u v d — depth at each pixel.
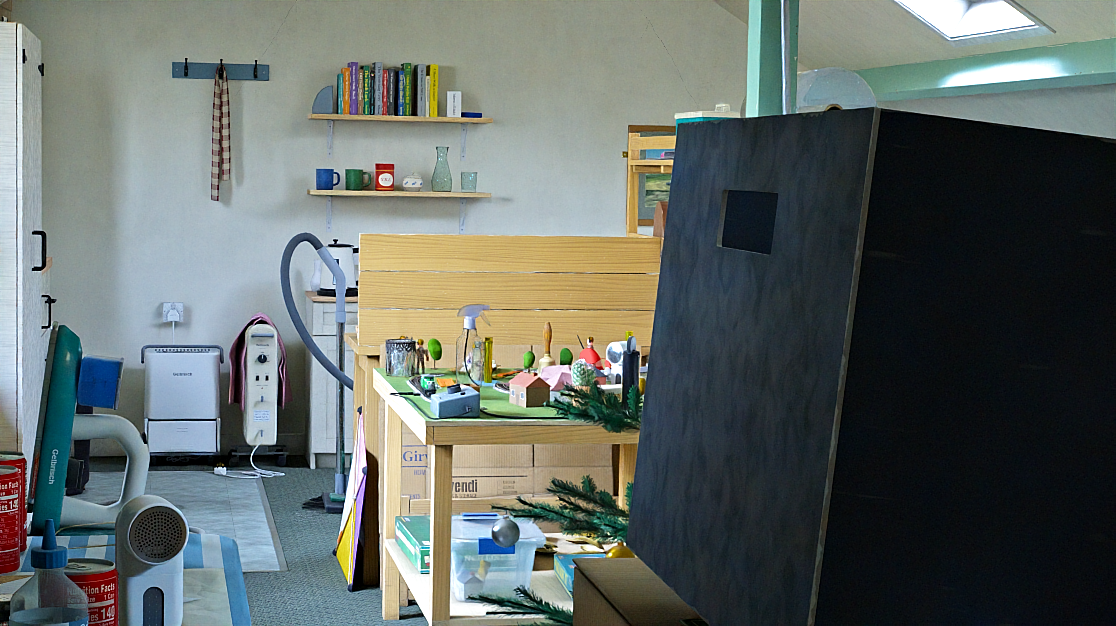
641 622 1.454
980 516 1.066
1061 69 6.663
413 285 6.191
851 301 1.045
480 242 6.220
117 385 2.513
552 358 5.617
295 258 8.947
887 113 1.041
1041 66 6.842
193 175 8.835
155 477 8.273
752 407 1.204
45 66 8.681
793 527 1.098
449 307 6.217
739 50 9.262
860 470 1.053
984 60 7.396
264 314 8.673
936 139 1.046
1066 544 1.075
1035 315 1.063
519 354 6.204
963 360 1.058
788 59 4.876
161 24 8.760
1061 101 7.415
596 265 6.296
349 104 8.762
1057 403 1.068
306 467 8.639
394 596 5.779
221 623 2.017
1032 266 1.060
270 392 8.513
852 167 1.065
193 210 8.846
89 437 2.540
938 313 1.054
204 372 8.566
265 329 8.488
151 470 8.474
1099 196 1.063
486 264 6.229
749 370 1.220
